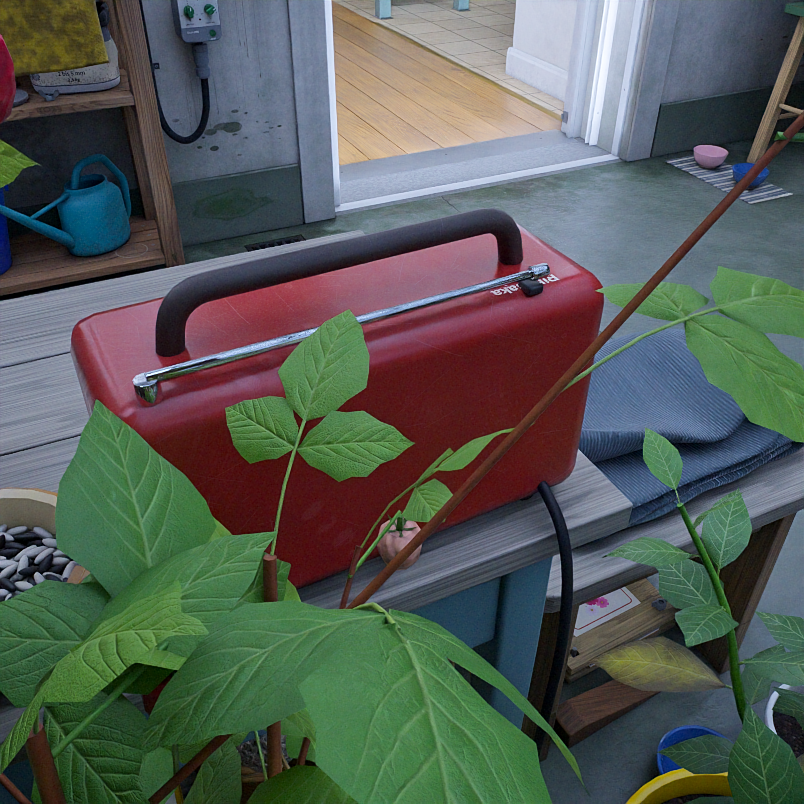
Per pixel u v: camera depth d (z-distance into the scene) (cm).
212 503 33.2
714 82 242.7
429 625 13.7
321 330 22.4
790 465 84.4
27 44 132.1
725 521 51.0
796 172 237.7
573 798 89.4
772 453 81.6
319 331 22.4
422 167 239.2
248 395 31.4
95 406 20.7
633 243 199.7
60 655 17.3
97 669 9.6
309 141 195.9
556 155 247.8
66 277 162.7
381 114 278.6
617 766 92.4
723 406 81.7
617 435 75.3
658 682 53.3
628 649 56.3
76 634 17.6
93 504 18.7
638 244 199.2
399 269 38.5
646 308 15.1
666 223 209.0
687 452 80.5
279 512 20.3
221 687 11.8
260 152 193.3
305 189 202.4
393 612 13.6
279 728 21.9
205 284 31.6
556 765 92.4
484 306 36.0
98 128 174.6
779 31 242.8
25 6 129.3
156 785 26.3
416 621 13.7
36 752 13.7
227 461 32.4
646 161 244.2
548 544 44.1
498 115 278.3
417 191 224.0
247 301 36.0
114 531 18.6
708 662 103.5
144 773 26.4
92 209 163.1
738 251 196.4
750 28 237.3
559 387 14.0
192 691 11.9
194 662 12.4
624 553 48.5
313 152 197.9
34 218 156.7
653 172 237.1
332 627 12.8
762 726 45.7
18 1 128.5
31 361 57.1
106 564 18.2
